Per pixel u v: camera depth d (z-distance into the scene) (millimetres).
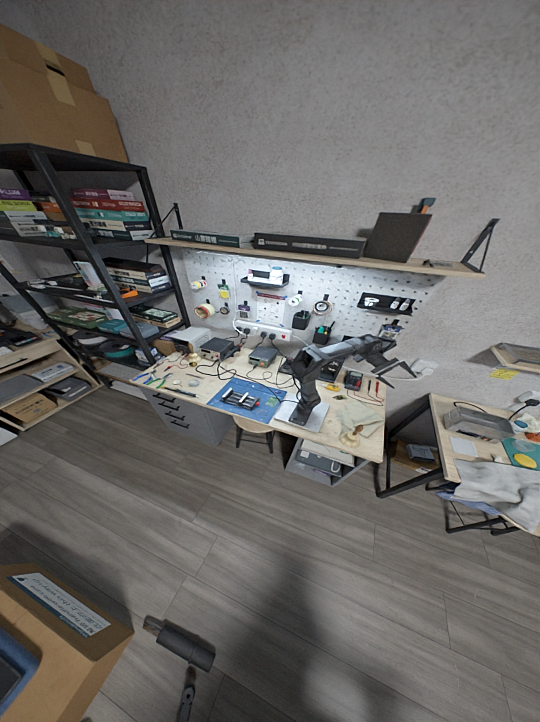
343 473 1169
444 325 910
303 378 687
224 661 814
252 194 808
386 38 496
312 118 622
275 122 653
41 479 1314
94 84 736
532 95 485
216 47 589
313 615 917
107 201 854
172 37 603
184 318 1399
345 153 649
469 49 472
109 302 1012
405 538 1152
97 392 1936
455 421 927
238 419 1279
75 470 1367
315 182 721
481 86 498
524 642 882
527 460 857
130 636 828
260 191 793
